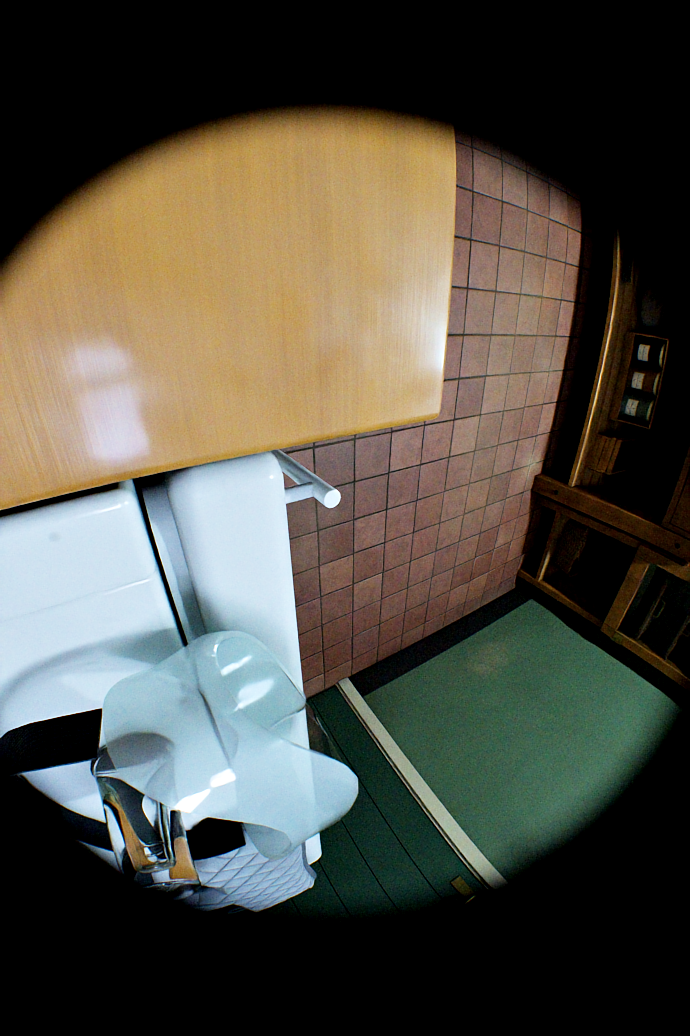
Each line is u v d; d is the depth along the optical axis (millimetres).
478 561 1925
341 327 108
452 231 111
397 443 1299
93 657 144
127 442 92
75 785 167
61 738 111
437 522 1605
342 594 1493
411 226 104
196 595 173
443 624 2028
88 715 120
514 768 1327
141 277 78
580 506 1668
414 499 1466
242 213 82
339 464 1212
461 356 1278
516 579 2267
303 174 84
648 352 1384
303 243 92
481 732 1480
